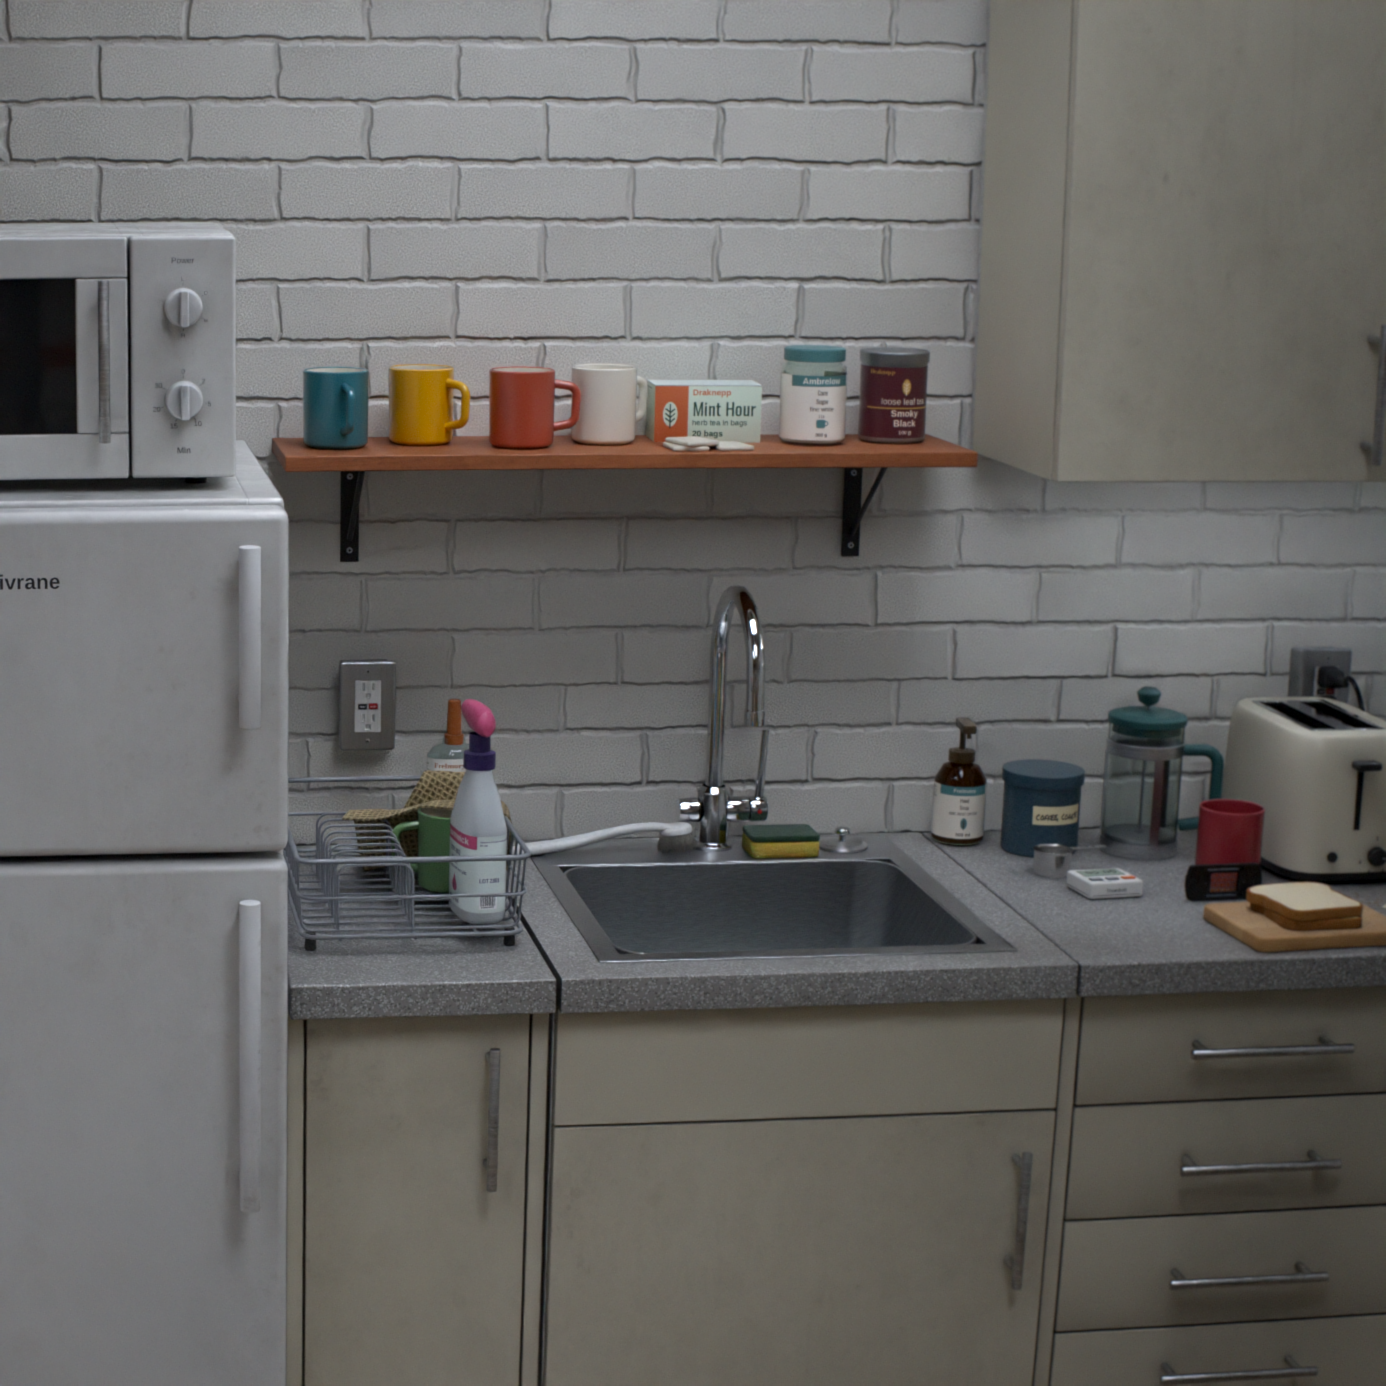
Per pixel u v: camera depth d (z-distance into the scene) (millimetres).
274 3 3429
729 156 3505
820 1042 3151
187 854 2967
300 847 3642
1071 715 3699
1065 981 3122
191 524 2853
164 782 2912
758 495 3606
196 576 2866
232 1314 3052
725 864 3553
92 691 2886
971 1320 3243
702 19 3464
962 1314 3240
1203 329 3247
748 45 3474
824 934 3576
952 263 3552
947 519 3628
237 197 3480
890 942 3539
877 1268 3220
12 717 2887
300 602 3601
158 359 2942
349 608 3606
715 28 3467
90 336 2932
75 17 3418
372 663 3573
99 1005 2963
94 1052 2974
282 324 3519
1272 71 3182
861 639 3657
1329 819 3405
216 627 2879
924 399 3481
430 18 3444
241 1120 2943
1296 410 3276
